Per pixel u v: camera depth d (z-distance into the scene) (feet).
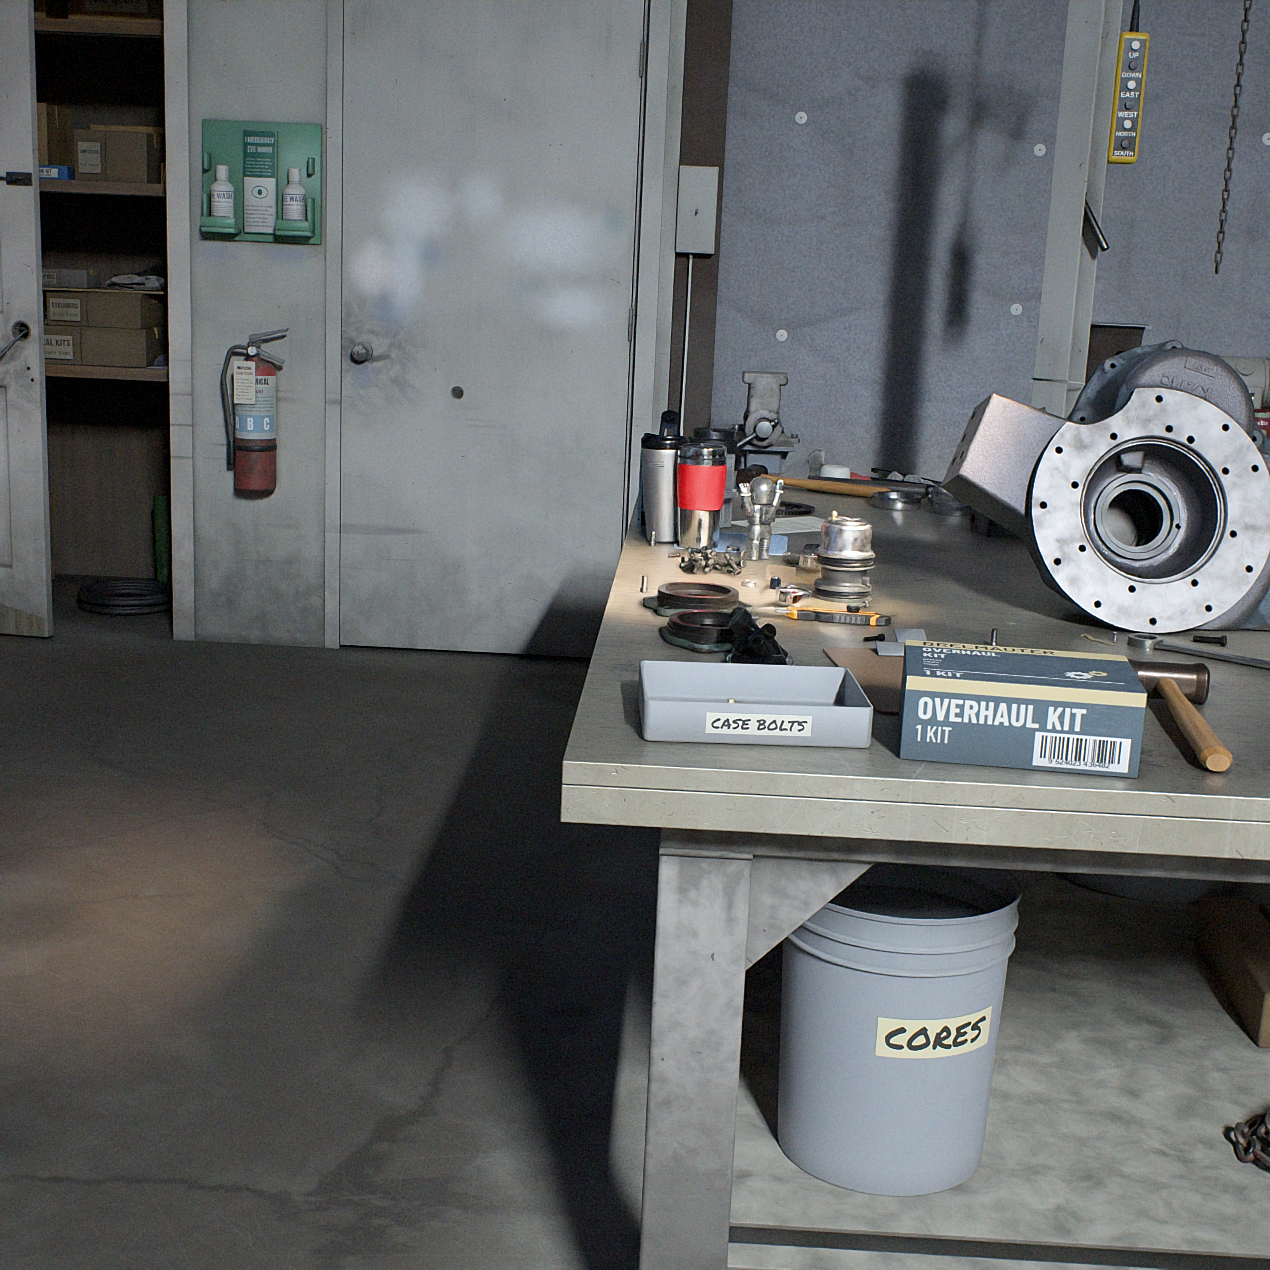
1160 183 18.129
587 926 11.281
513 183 17.440
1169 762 5.933
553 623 18.416
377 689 16.979
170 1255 7.455
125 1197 7.885
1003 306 18.555
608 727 6.052
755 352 18.724
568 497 18.115
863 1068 6.824
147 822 12.878
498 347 17.803
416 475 18.125
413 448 18.064
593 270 17.597
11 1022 9.559
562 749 15.234
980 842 5.644
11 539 18.163
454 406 17.952
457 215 17.529
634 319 17.689
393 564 18.342
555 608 18.379
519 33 17.123
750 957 6.175
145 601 19.626
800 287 18.503
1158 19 17.776
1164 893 10.285
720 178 17.518
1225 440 8.099
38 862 11.972
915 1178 6.925
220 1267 7.385
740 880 6.051
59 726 15.239
